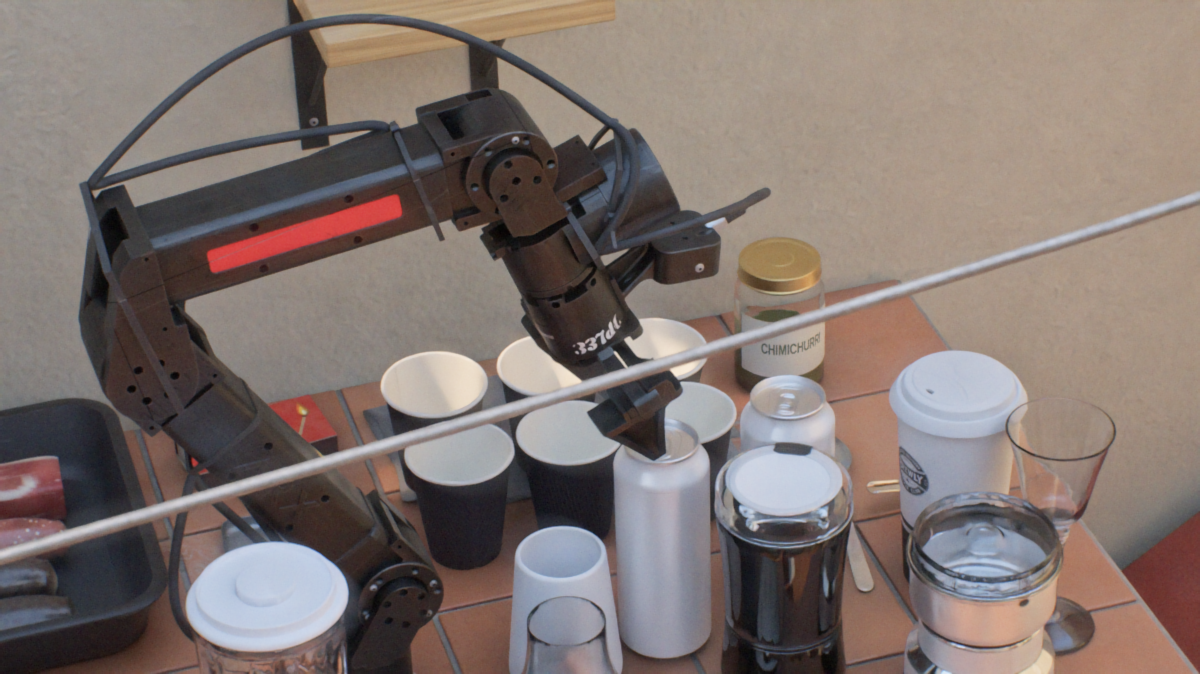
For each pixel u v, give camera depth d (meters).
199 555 2.237
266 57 2.247
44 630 2.082
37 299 2.297
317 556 1.857
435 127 1.848
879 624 2.149
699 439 2.050
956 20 2.421
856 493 2.281
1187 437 2.740
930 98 2.453
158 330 1.803
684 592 2.086
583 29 2.318
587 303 1.922
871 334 2.462
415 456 2.203
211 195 1.825
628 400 1.931
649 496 2.037
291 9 2.229
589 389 0.923
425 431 0.914
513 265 1.900
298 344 2.391
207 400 1.861
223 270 1.817
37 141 2.227
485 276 2.411
